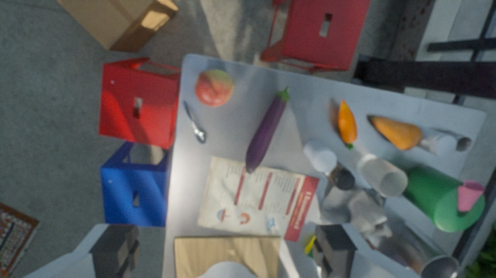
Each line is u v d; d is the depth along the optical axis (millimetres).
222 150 618
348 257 86
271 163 637
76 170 1389
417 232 672
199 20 1207
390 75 1071
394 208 704
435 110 625
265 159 633
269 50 1070
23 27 1164
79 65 1230
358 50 1300
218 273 677
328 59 864
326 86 588
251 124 603
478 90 683
